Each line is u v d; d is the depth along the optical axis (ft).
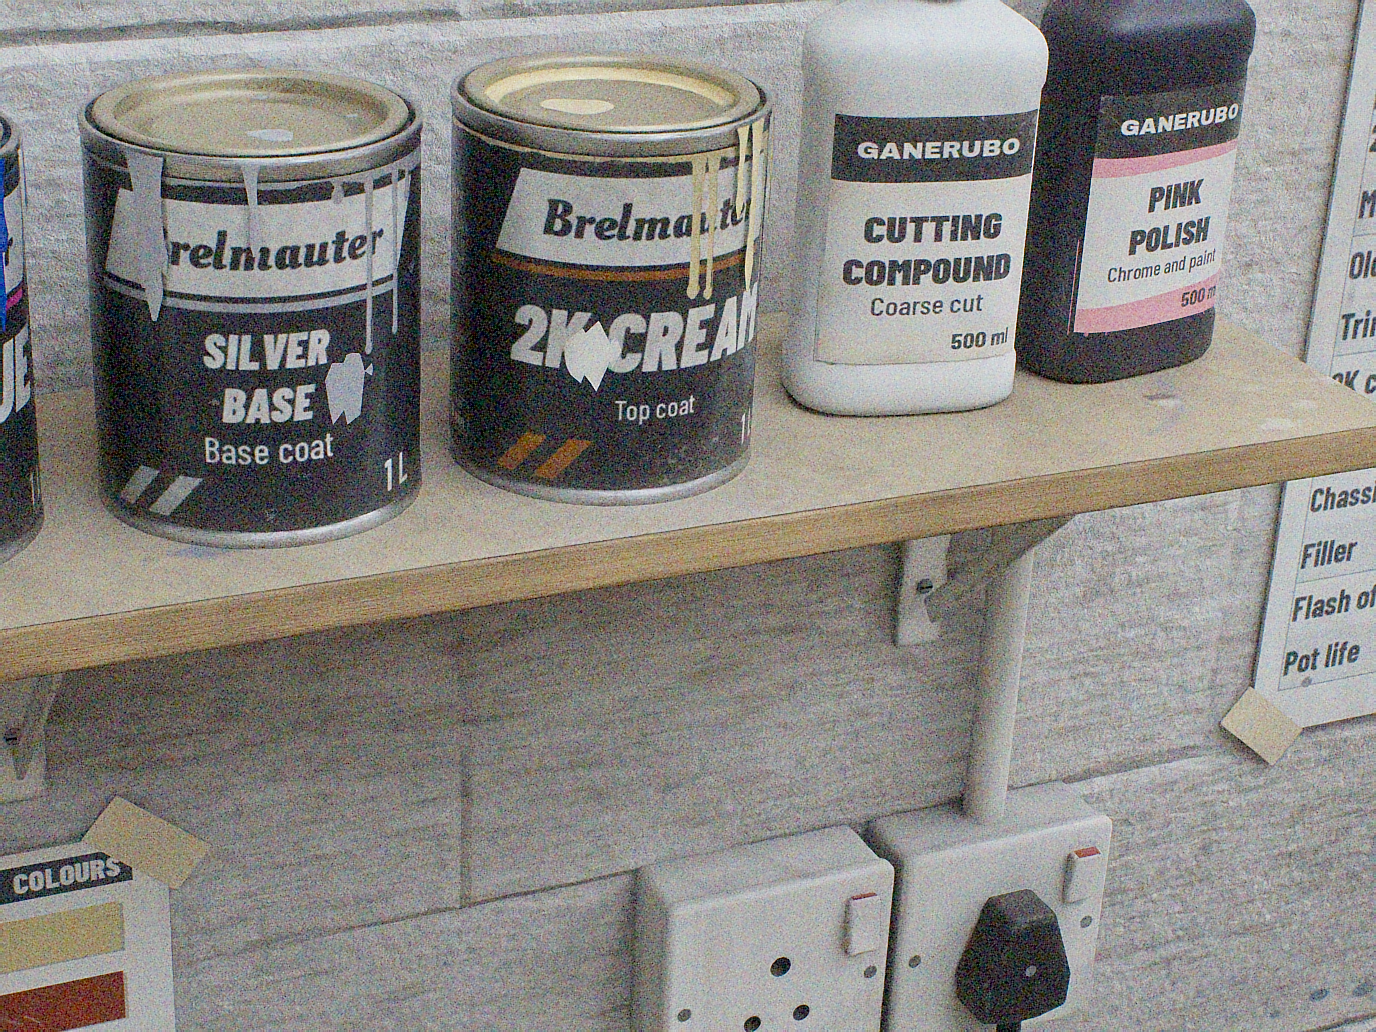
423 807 3.550
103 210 2.594
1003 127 2.989
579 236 2.700
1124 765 4.103
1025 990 3.885
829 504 2.864
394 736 3.482
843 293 3.036
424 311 3.240
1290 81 3.682
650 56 2.949
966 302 3.071
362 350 2.654
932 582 3.746
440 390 3.129
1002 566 3.516
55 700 3.241
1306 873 4.394
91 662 2.542
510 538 2.740
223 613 2.583
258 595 2.594
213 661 3.315
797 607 3.689
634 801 3.705
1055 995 3.918
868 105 2.939
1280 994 4.496
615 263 2.712
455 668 3.480
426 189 3.173
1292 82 3.685
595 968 3.803
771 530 2.833
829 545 2.876
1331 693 4.215
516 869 3.664
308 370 2.621
